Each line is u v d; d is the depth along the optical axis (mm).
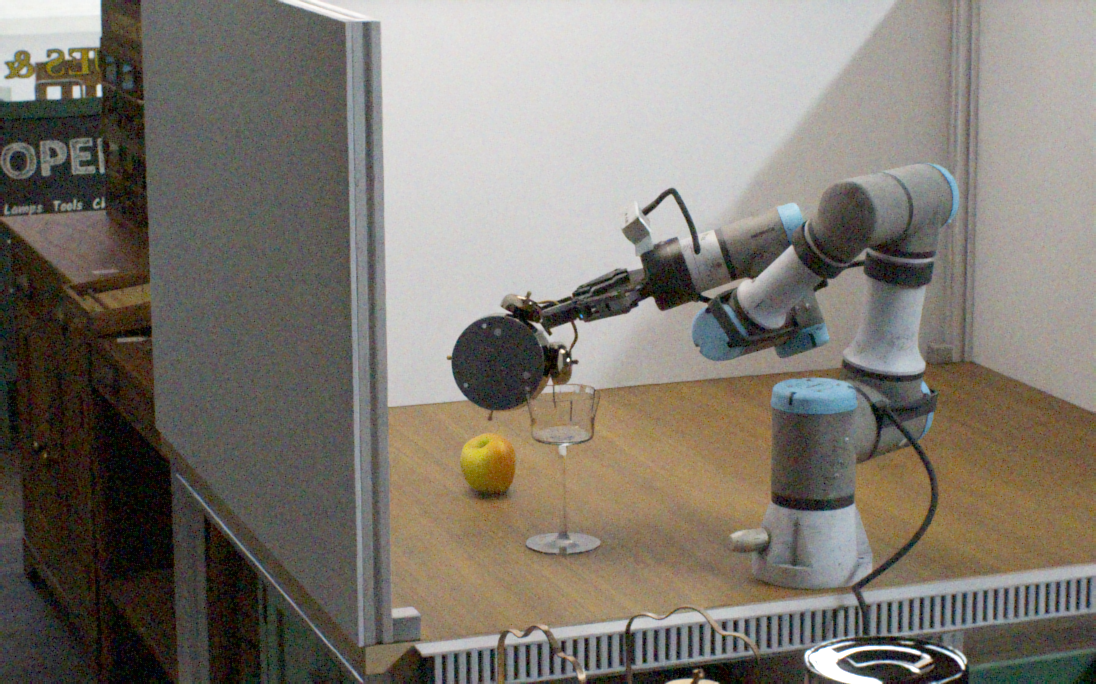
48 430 5711
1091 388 3693
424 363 3760
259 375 3066
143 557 5399
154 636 4920
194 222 3328
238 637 4385
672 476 3388
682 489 3329
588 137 3777
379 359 2702
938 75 3936
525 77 3731
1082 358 3710
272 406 3019
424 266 3734
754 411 3716
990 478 3367
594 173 3790
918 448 2937
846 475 2937
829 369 3963
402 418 3693
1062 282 3745
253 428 3113
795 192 3896
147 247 5587
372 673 2761
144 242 5645
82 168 7300
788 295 2965
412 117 3689
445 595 2919
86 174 7304
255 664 4766
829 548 2928
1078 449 3502
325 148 2728
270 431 3036
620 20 3761
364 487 2721
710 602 2888
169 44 3390
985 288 3952
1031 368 3843
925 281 2980
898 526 3163
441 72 3691
